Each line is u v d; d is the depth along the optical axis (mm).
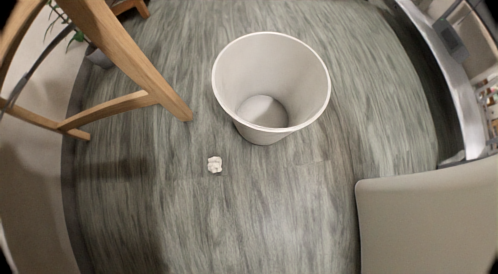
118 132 546
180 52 624
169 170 521
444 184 160
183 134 548
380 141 554
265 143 478
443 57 439
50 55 274
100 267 404
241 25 660
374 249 374
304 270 452
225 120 560
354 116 573
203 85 588
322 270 450
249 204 504
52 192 323
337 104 581
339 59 630
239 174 524
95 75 613
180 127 553
